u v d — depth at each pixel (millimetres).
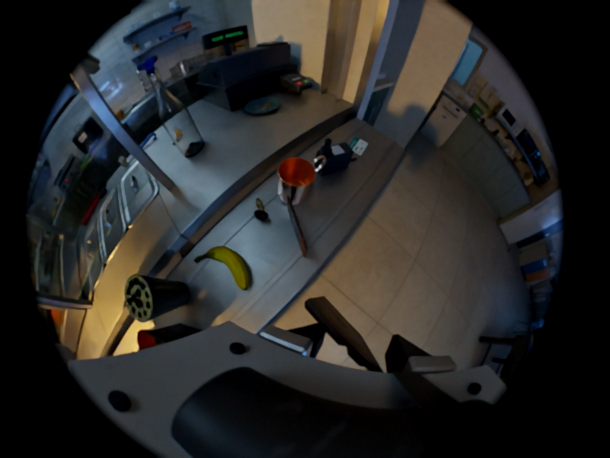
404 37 353
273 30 361
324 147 349
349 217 387
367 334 966
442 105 1202
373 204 1357
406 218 1313
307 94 524
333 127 547
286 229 374
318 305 87
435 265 1142
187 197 343
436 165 1624
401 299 1053
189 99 1075
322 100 506
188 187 354
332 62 397
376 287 1100
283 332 67
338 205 398
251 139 411
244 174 365
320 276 1138
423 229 1274
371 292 1087
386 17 136
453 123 1249
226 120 456
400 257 1181
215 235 367
